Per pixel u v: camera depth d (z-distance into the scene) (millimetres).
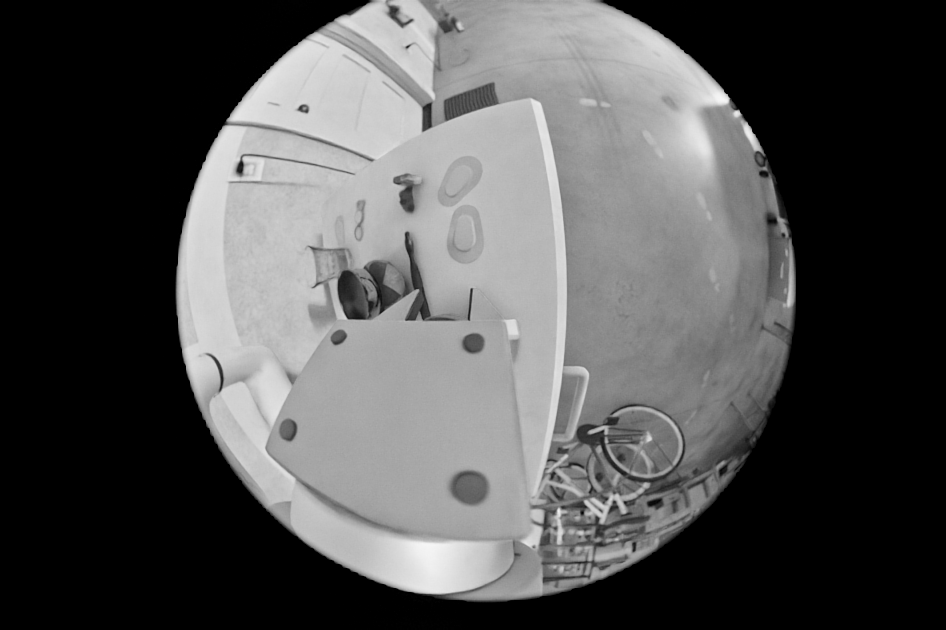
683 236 658
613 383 999
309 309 396
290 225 319
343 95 372
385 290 229
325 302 454
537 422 259
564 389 1131
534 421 260
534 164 178
